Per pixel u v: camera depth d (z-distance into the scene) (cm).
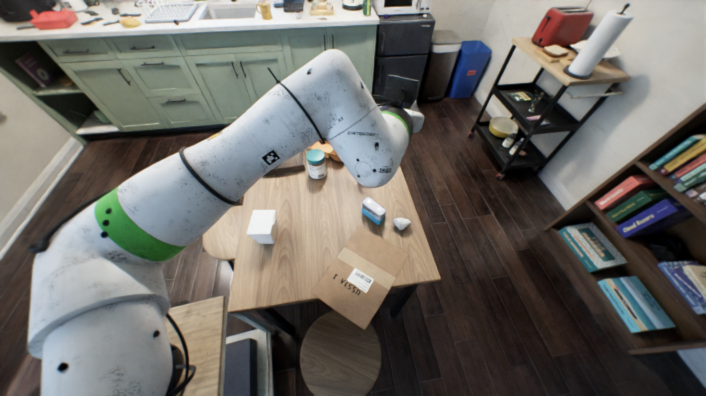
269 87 215.3
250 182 37.8
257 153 35.4
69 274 28.5
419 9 200.6
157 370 26.9
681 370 131.2
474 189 204.1
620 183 138.5
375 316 145.3
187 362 42.1
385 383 126.4
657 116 134.9
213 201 34.8
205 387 68.3
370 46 200.3
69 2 180.5
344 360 94.1
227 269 161.3
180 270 160.5
